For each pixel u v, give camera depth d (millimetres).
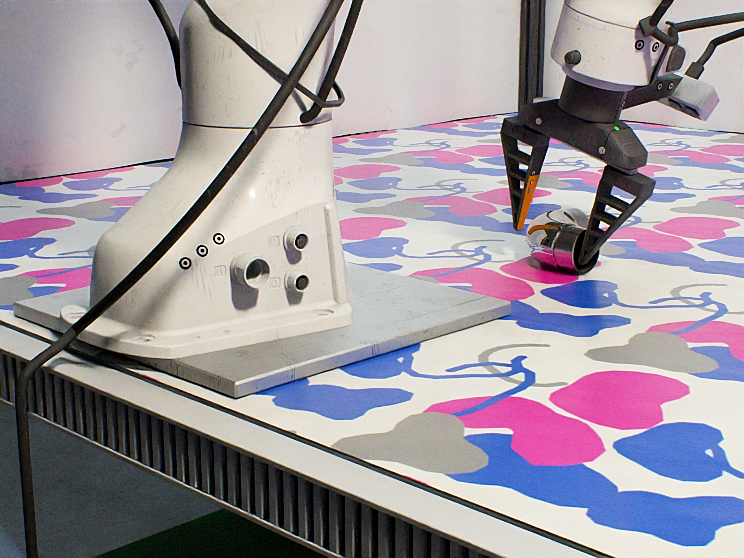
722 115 1986
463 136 1940
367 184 1551
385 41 1976
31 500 862
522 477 696
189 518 2396
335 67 900
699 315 1000
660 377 857
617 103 1067
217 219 893
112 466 2636
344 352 876
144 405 815
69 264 1163
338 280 947
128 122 1679
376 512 679
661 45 1040
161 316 877
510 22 2173
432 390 832
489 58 2156
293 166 922
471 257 1187
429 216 1367
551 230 1124
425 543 655
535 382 847
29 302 995
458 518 653
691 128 2221
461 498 672
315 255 935
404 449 735
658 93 1138
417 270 1140
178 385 843
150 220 904
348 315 933
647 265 1157
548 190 1512
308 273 935
